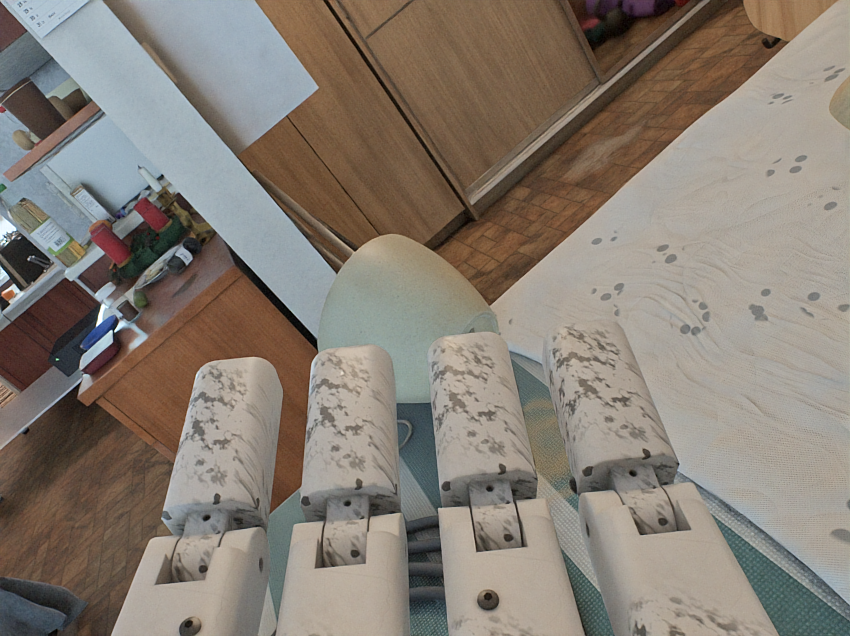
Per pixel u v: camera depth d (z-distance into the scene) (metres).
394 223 2.579
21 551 3.018
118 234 1.934
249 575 0.083
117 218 2.095
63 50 1.044
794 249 0.304
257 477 0.095
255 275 1.543
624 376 0.099
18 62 1.997
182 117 1.137
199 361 1.322
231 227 1.228
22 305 3.425
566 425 0.097
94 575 2.437
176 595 0.078
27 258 3.536
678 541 0.077
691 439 0.261
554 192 2.481
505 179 2.715
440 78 2.490
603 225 0.406
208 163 1.177
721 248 0.333
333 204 2.467
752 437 0.246
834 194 0.314
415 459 0.359
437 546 0.297
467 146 2.620
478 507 0.088
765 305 0.290
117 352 1.309
